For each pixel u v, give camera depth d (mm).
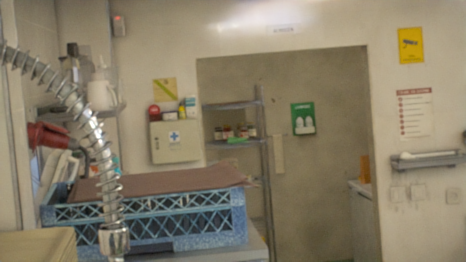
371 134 5292
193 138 5047
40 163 3693
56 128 2944
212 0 5117
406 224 5293
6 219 1877
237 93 8272
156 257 2172
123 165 5017
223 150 8294
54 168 3327
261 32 5152
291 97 8316
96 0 4817
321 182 8389
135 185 2345
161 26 5103
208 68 8236
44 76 923
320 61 8318
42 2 4268
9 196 1875
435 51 5243
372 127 5252
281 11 5154
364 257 7898
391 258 5298
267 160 7833
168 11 5101
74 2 4809
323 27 5180
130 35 5091
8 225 1879
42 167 3695
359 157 8404
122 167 4883
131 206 2205
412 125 5257
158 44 5107
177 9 5104
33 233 1843
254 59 8266
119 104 4307
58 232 1841
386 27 5210
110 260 942
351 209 8275
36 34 3945
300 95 8322
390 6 5204
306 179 8376
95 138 931
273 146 8331
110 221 938
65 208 2185
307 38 5176
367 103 5322
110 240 932
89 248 2188
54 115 3656
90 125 930
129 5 5080
